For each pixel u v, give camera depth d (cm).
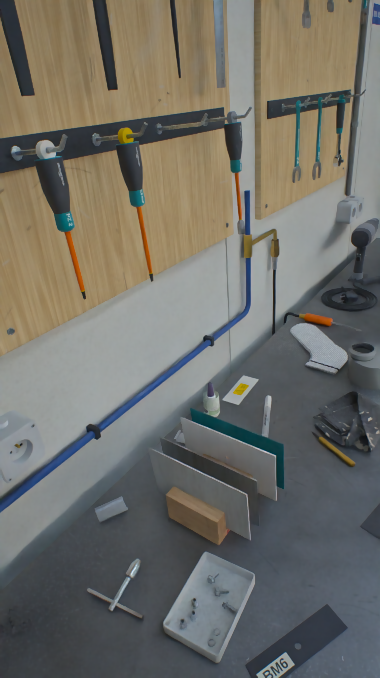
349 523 76.8
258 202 116.5
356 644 60.4
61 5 58.8
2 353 64.1
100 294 77.1
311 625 62.7
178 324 101.8
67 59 61.4
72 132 64.3
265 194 117.1
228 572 70.4
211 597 67.1
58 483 82.3
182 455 78.6
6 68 54.9
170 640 62.6
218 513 73.5
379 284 163.6
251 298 129.0
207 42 84.1
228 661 59.7
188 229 93.3
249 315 130.6
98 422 87.4
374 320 139.9
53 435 78.4
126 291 84.9
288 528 76.9
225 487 69.5
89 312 78.4
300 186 133.8
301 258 152.9
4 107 55.9
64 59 61.0
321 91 129.9
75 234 69.6
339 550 72.6
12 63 50.0
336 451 90.7
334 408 101.3
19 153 57.2
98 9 56.9
